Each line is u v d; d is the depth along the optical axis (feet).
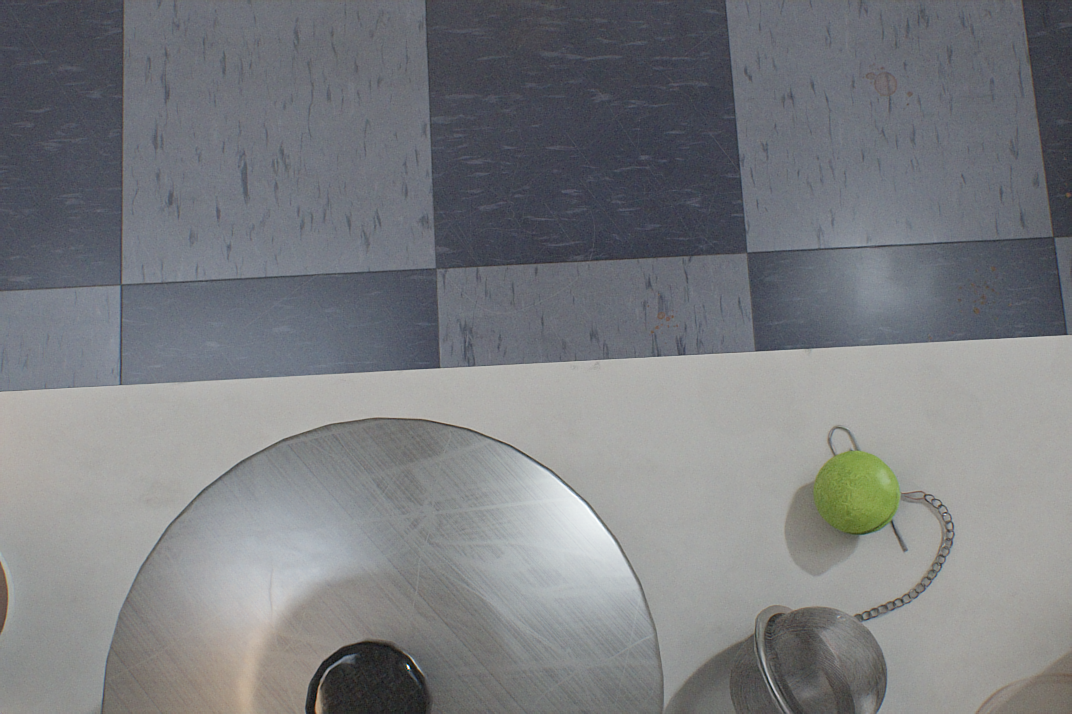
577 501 1.041
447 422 1.518
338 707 0.906
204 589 1.010
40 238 4.210
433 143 4.295
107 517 1.490
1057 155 4.324
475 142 4.298
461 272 4.212
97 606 1.471
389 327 4.174
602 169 4.288
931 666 1.474
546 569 1.017
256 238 4.222
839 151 4.313
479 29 4.374
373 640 0.928
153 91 4.312
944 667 1.474
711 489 1.509
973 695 1.469
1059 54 4.393
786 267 4.235
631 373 1.533
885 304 4.217
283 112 4.306
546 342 4.173
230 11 4.371
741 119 4.329
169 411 1.515
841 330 4.198
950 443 1.524
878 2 4.417
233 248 4.214
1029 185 4.302
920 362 1.542
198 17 4.365
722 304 4.207
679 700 1.463
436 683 0.983
